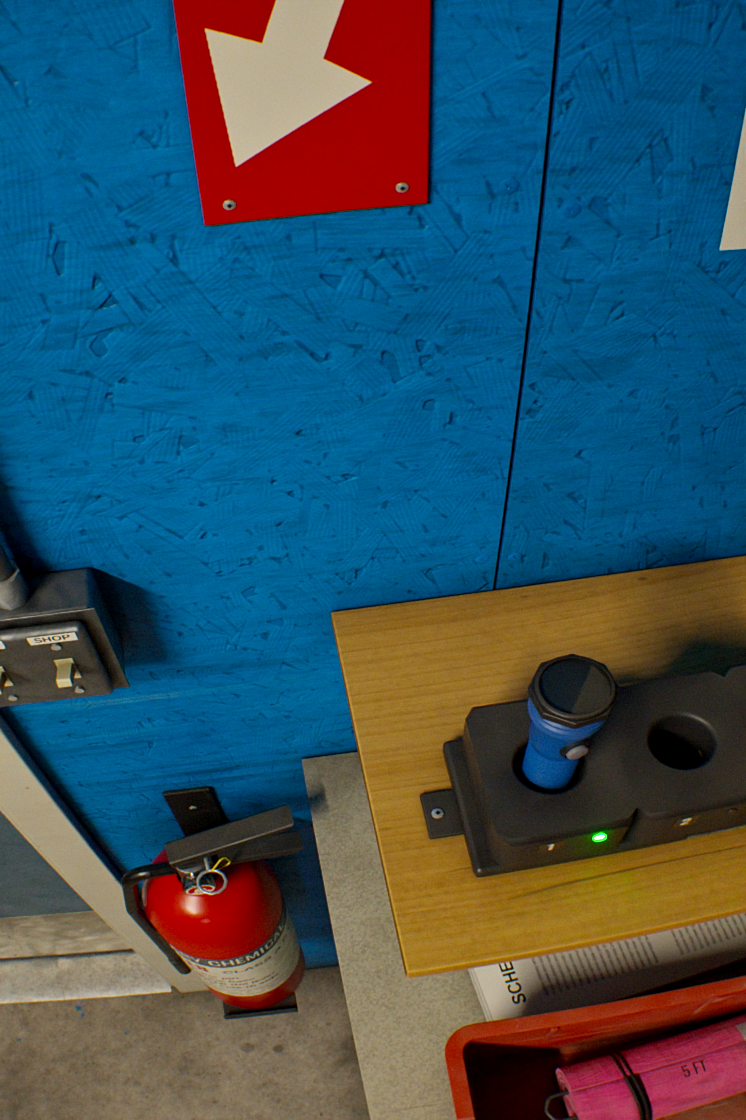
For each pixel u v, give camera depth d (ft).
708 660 2.323
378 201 1.517
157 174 1.424
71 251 1.511
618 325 1.823
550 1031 2.210
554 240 1.641
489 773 1.946
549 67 1.362
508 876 2.005
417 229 1.585
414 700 2.276
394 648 2.365
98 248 1.516
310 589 2.363
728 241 1.677
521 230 1.614
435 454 2.045
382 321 1.738
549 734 1.728
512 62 1.349
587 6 1.281
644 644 2.356
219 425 1.884
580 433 2.057
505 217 1.588
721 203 1.612
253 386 1.817
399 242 1.602
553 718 1.674
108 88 1.289
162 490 2.006
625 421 2.046
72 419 1.809
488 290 1.713
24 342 1.643
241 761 3.052
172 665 2.544
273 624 2.459
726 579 2.471
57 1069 5.053
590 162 1.516
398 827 2.081
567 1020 2.199
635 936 1.949
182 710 2.741
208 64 1.275
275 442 1.946
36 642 2.087
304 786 3.272
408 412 1.934
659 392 1.988
